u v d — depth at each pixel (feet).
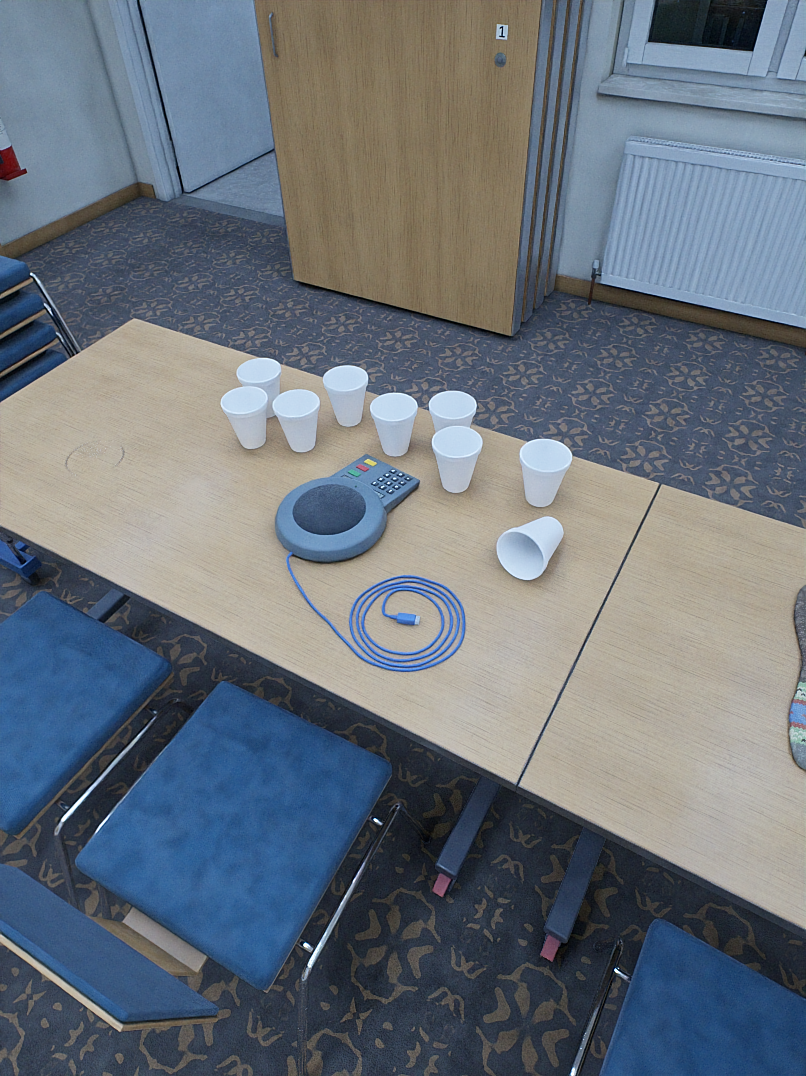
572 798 3.165
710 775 3.222
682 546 4.196
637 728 3.392
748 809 3.111
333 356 10.206
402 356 10.160
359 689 3.579
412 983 4.794
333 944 4.969
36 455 4.941
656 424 8.929
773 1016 3.354
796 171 8.529
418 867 5.312
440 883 4.957
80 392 5.460
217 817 4.079
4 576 7.435
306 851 3.935
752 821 3.075
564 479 4.631
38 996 4.797
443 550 4.223
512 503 4.487
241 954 3.591
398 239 10.161
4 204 12.264
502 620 3.855
